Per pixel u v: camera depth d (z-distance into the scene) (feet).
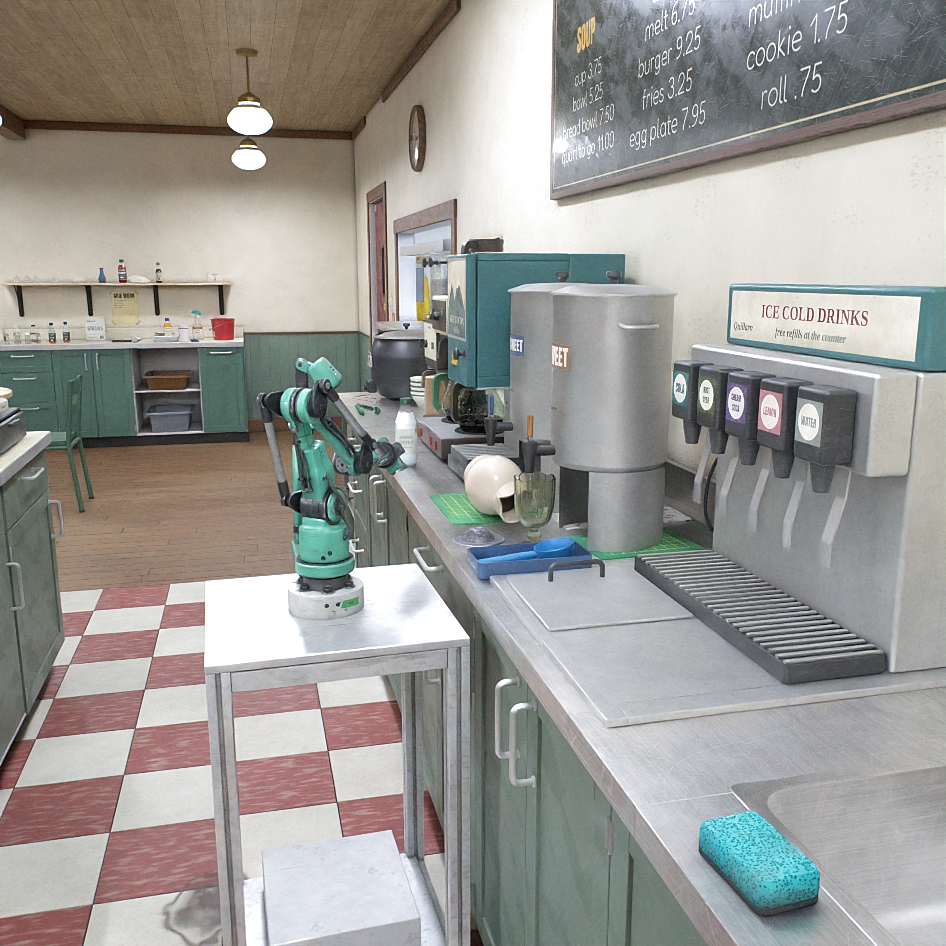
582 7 9.054
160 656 12.096
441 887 7.544
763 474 4.966
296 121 26.163
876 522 4.374
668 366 6.302
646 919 3.520
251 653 5.164
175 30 16.394
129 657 12.064
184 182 27.267
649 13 7.608
